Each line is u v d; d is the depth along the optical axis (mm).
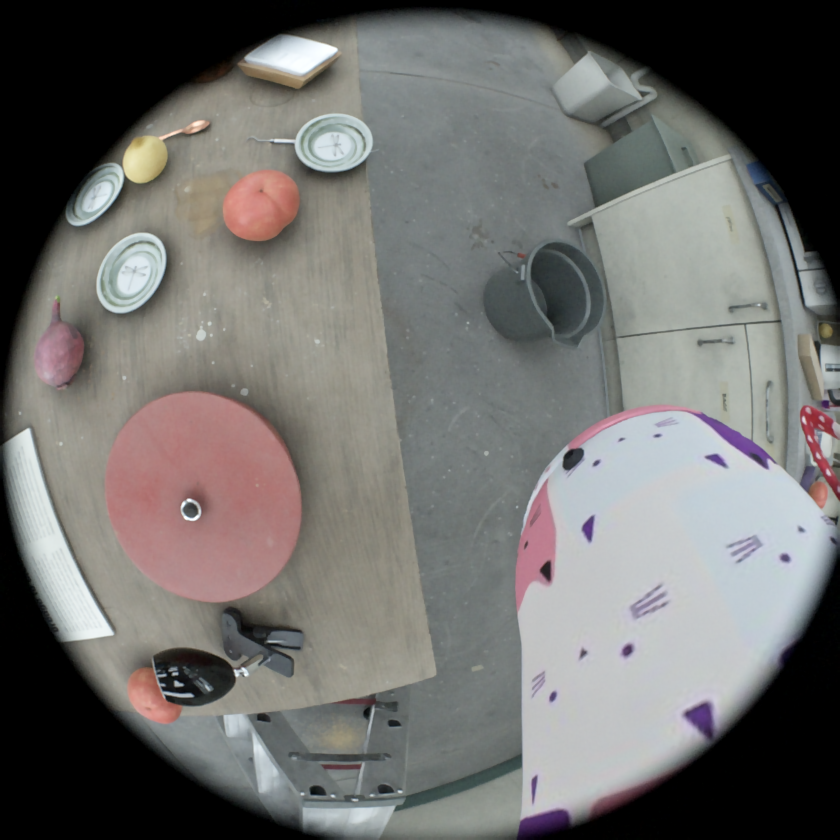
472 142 1222
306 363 400
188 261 338
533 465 1403
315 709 1167
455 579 1327
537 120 1327
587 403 1480
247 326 373
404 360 1203
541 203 1349
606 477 78
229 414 297
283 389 393
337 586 429
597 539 67
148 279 315
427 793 1375
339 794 438
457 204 1223
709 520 51
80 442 304
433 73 1129
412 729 1327
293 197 318
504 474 1361
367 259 413
